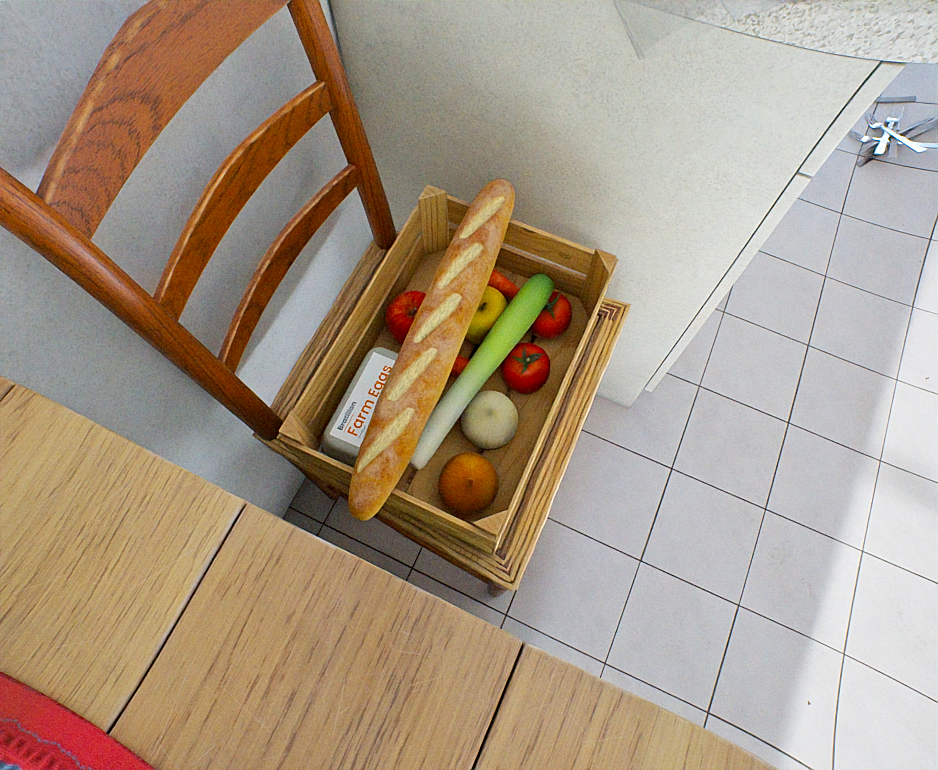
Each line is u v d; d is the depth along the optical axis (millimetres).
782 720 1040
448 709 256
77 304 521
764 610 1108
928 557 1144
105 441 303
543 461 757
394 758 249
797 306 1354
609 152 688
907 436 1235
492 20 603
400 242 751
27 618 272
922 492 1190
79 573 279
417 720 254
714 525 1169
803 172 597
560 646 1089
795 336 1325
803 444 1230
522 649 267
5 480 296
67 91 446
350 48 721
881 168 1502
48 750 251
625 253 831
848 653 1080
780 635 1091
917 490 1192
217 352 753
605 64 591
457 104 727
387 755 249
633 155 676
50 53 431
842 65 500
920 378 1284
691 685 1062
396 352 803
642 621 1104
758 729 1035
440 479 693
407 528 728
